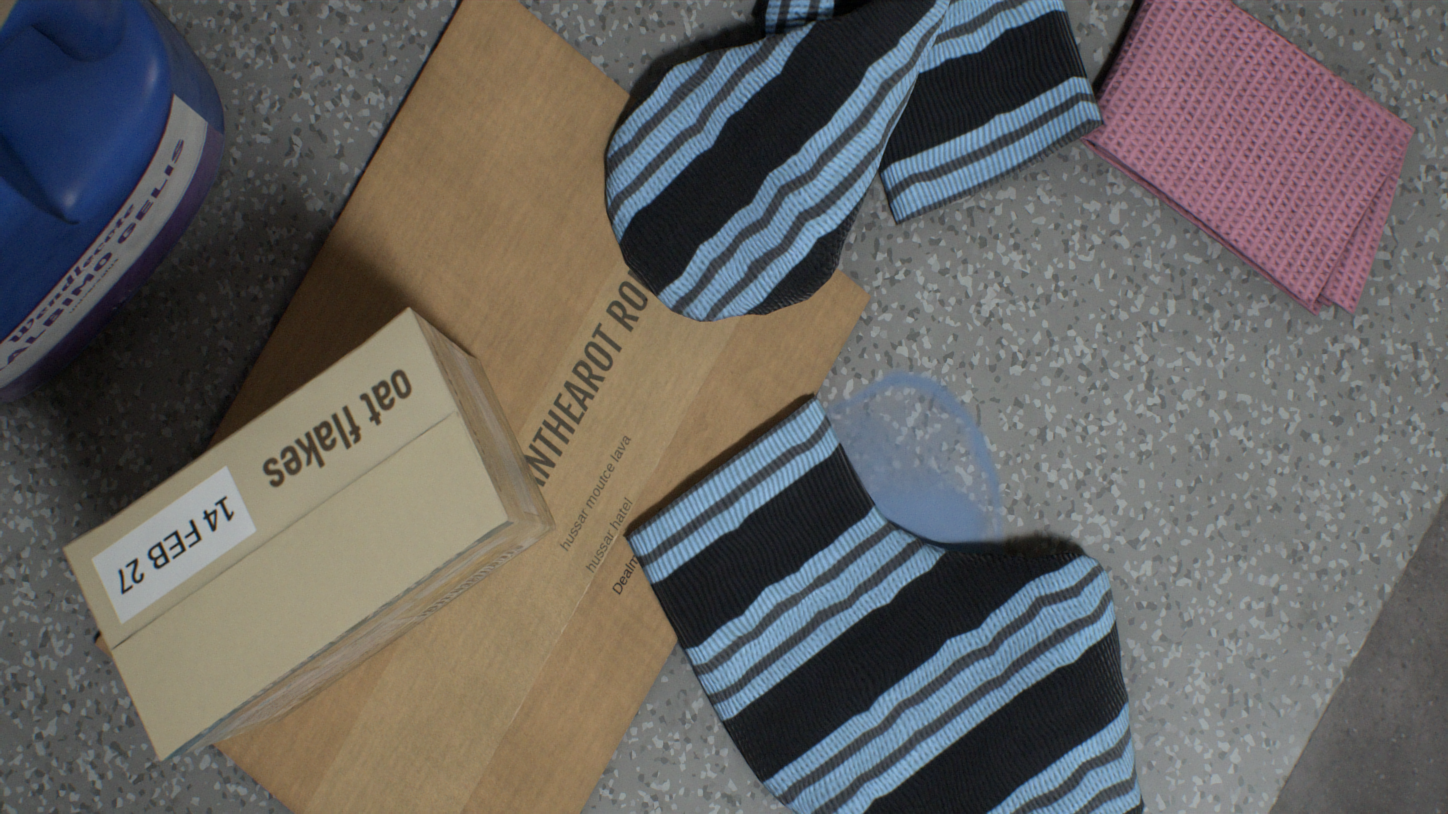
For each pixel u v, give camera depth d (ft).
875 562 2.913
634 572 2.931
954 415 2.954
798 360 2.941
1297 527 2.950
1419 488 2.952
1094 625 2.860
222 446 2.310
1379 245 2.963
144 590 2.305
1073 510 2.950
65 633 2.941
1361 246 2.933
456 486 2.307
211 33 2.969
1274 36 2.928
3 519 2.946
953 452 2.952
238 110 2.965
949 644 2.888
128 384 2.953
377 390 2.313
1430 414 2.956
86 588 2.305
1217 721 2.941
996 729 2.872
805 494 2.915
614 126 2.951
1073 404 2.955
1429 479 2.953
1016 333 2.958
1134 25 2.943
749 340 2.941
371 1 2.971
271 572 2.304
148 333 2.955
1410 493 2.952
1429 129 2.969
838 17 2.854
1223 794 2.938
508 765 2.921
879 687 2.887
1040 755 2.856
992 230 2.963
